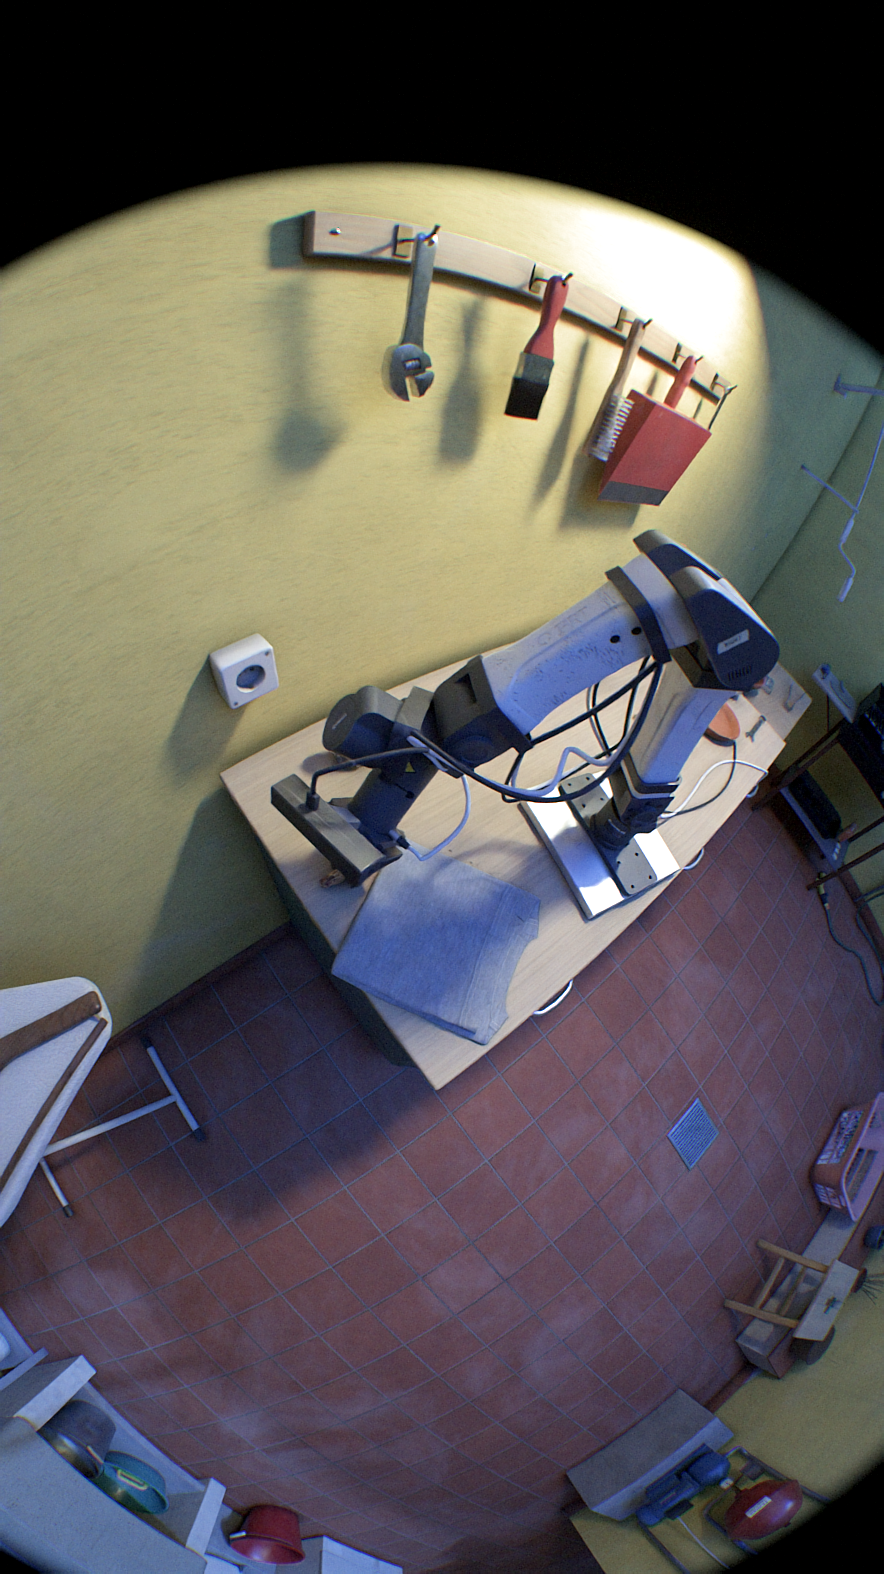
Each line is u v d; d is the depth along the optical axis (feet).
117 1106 3.905
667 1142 4.057
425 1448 2.564
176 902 2.809
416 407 0.883
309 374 0.644
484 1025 1.674
